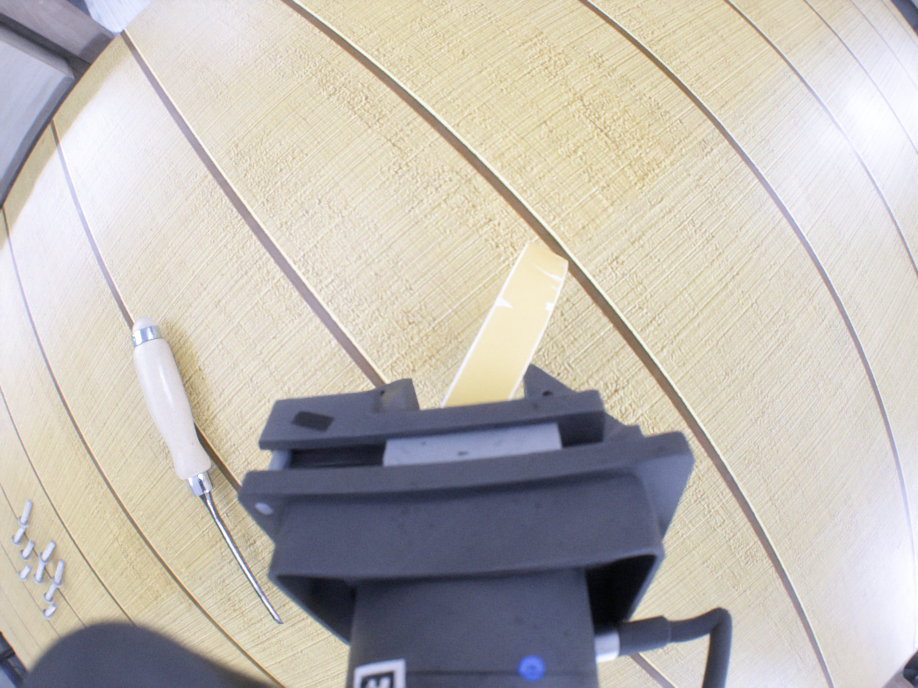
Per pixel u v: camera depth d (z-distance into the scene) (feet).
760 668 0.796
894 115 0.670
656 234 0.794
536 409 0.330
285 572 0.260
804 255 0.756
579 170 0.803
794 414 0.775
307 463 0.367
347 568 0.257
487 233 0.826
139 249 0.905
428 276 0.840
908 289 0.710
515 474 0.285
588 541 0.246
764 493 0.789
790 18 0.703
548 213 0.814
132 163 0.902
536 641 0.218
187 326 0.897
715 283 0.785
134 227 0.905
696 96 0.765
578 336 0.819
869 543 0.748
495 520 0.272
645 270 0.800
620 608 0.333
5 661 4.221
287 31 0.846
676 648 0.821
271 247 0.868
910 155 0.673
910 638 0.699
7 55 0.839
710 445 0.800
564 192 0.808
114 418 0.935
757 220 0.767
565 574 0.270
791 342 0.770
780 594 0.787
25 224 0.965
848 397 0.754
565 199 0.809
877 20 0.624
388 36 0.825
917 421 0.718
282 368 0.876
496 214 0.823
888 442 0.737
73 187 0.930
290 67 0.849
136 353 0.805
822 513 0.770
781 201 0.756
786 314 0.769
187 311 0.895
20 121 1.233
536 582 0.253
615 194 0.799
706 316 0.791
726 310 0.785
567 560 0.238
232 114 0.867
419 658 0.211
